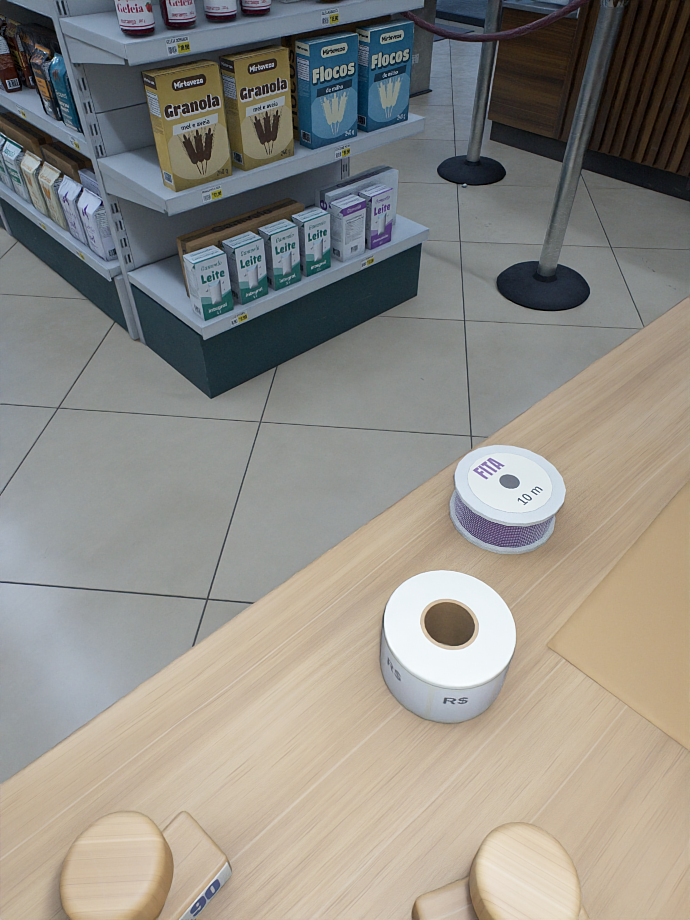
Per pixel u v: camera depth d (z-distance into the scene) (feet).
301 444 5.787
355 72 5.627
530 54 10.152
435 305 7.490
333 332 6.958
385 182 6.635
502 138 11.245
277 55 5.065
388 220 6.593
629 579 1.258
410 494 1.422
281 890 0.894
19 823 0.956
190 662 1.135
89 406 6.176
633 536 1.336
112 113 5.482
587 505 1.397
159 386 6.400
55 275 7.996
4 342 6.950
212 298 5.595
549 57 9.957
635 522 1.363
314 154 5.698
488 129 11.832
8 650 4.340
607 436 1.557
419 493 1.424
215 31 4.709
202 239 5.558
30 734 3.939
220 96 4.917
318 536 5.026
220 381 6.205
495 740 1.037
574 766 1.009
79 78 5.179
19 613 4.544
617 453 1.514
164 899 0.730
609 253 8.376
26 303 7.524
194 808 0.967
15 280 7.903
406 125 6.260
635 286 7.770
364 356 6.763
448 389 6.357
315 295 6.468
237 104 5.044
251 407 6.163
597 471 1.472
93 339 6.995
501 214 9.248
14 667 4.252
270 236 5.681
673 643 1.160
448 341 6.959
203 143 5.016
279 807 0.967
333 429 5.932
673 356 1.792
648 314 7.321
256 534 5.042
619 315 7.310
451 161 10.415
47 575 4.772
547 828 0.948
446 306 7.473
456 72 14.539
